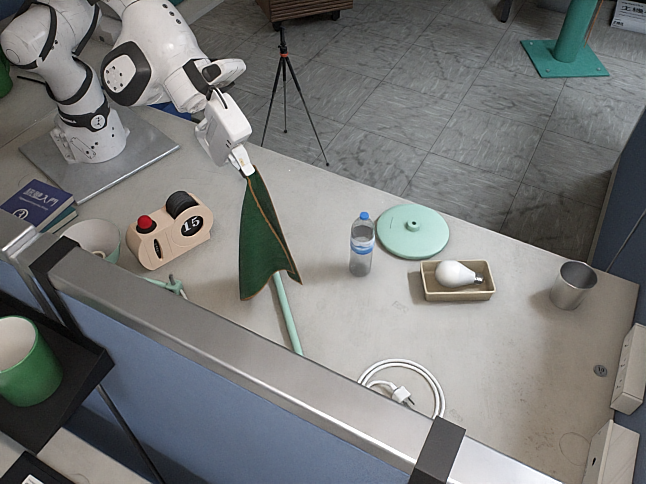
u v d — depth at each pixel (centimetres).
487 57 320.9
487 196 244.2
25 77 169.3
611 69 313.9
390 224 128.2
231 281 119.5
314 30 339.4
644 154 184.1
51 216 127.2
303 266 122.4
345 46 327.2
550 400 102.1
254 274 105.2
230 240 127.2
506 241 127.9
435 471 48.4
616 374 105.7
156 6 84.8
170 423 83.5
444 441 50.1
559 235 229.3
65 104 130.6
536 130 275.9
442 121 279.9
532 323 113.2
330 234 128.8
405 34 337.3
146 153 145.7
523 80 305.4
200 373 60.7
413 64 315.0
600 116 284.2
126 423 100.2
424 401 101.7
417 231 126.6
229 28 340.0
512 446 96.4
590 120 281.9
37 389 69.0
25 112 158.7
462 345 109.6
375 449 50.8
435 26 344.3
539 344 109.9
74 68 124.2
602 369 106.2
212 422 71.9
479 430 98.2
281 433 61.3
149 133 151.2
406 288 118.7
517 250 126.1
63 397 71.7
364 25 344.2
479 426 98.7
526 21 349.9
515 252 125.7
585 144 269.0
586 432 98.2
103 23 193.0
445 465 48.7
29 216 125.8
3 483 90.8
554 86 301.9
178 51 85.4
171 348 59.1
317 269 121.9
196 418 74.3
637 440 83.5
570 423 99.2
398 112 284.5
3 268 70.1
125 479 92.0
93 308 62.9
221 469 88.1
